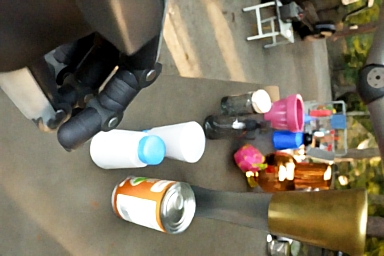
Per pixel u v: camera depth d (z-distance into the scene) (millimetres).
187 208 363
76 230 327
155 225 329
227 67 2724
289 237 347
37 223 284
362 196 292
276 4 2874
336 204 306
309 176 677
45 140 300
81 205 336
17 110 272
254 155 648
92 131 128
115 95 129
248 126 543
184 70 2091
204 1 2395
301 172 692
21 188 272
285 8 2837
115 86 129
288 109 854
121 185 381
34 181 285
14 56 66
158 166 467
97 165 362
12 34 60
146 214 331
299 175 694
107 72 139
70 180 325
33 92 101
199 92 586
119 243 385
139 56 118
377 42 435
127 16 53
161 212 313
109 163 341
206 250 588
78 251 326
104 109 132
